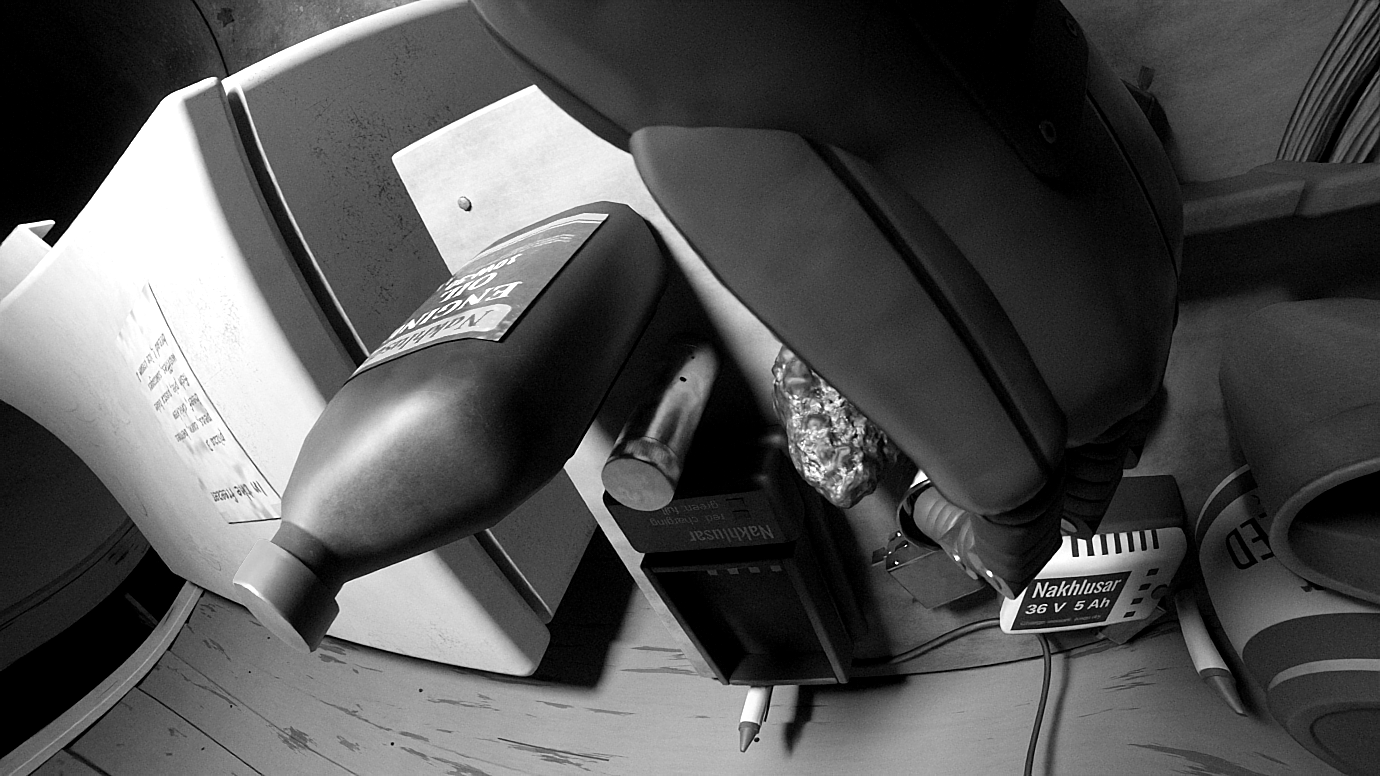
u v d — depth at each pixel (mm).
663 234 319
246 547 605
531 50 59
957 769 402
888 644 465
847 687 522
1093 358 66
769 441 351
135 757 707
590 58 56
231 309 361
